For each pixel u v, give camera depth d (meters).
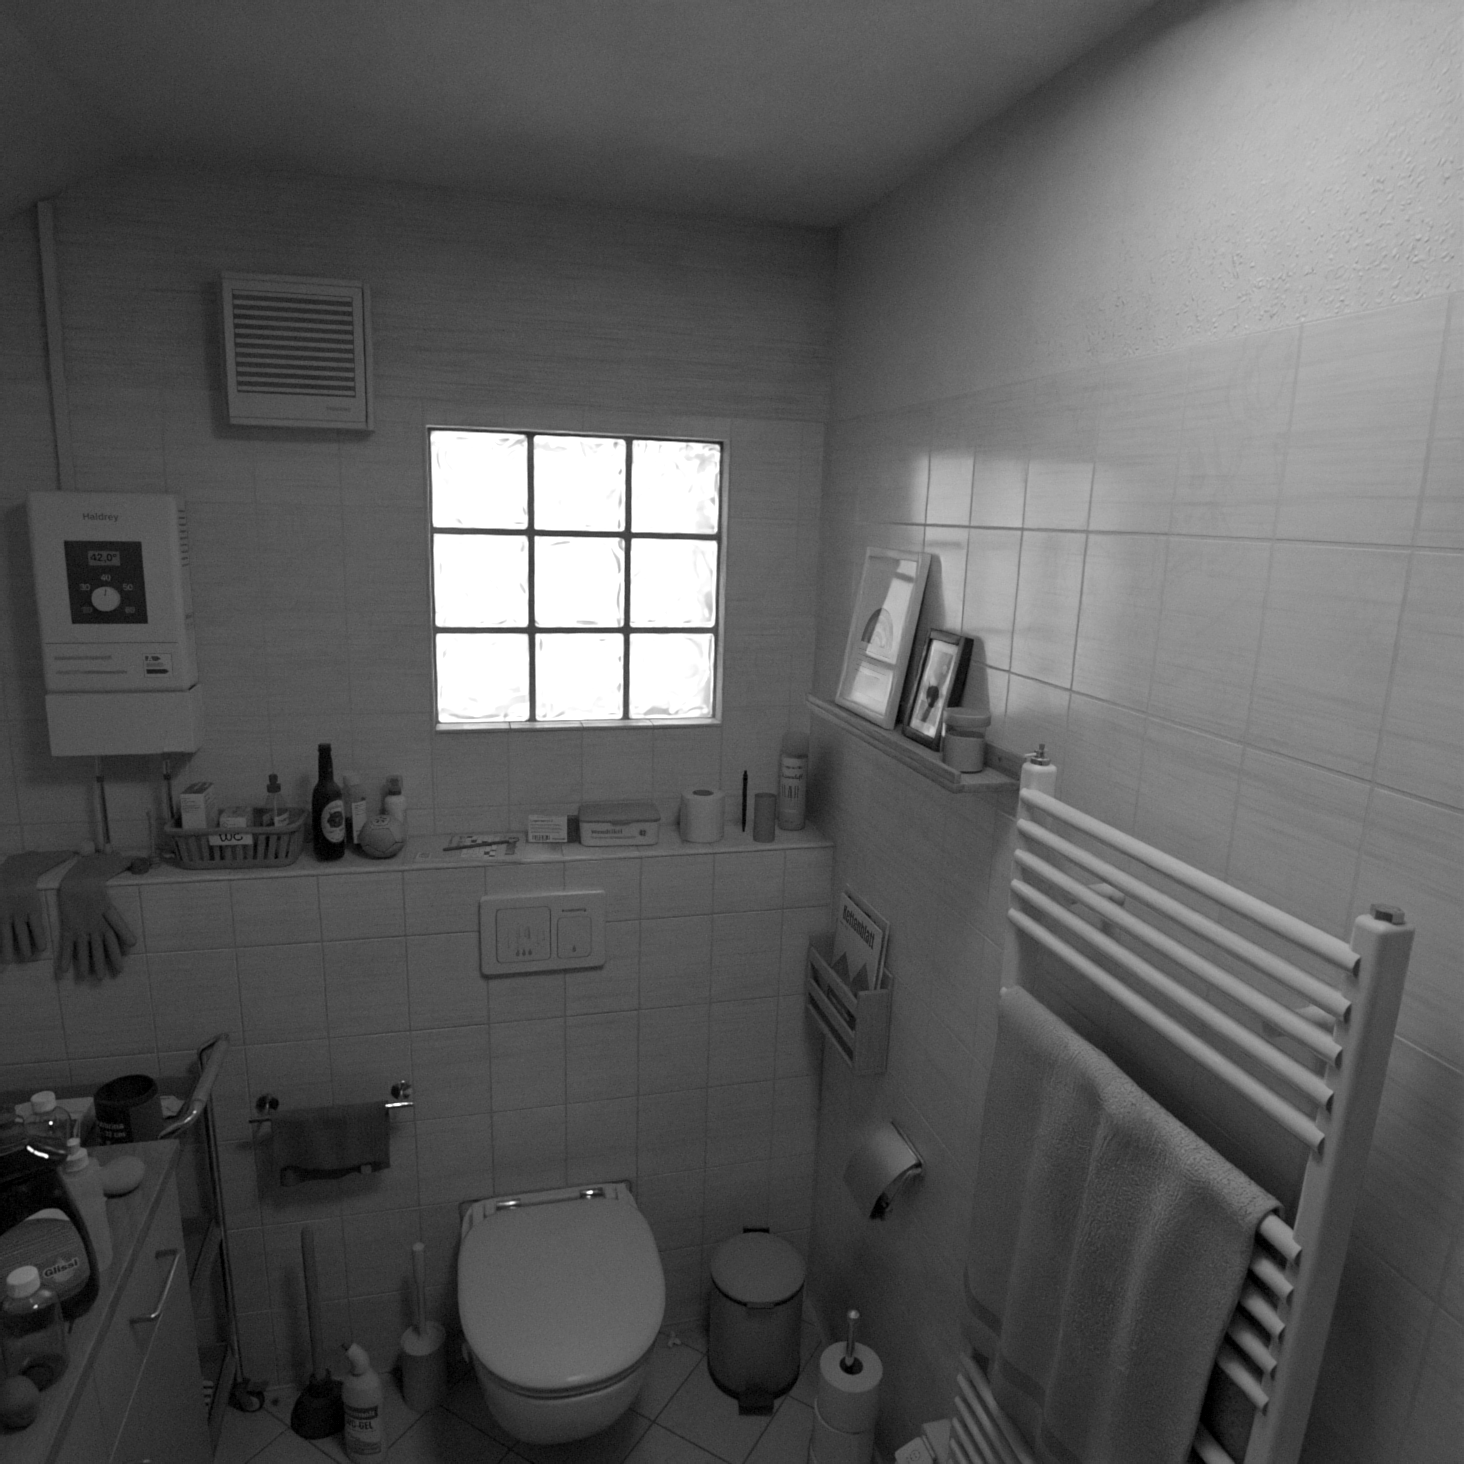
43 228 1.651
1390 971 0.762
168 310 1.744
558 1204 2.000
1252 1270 0.879
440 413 1.894
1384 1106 0.844
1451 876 0.782
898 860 1.808
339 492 1.879
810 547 2.143
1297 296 0.919
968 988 1.565
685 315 1.977
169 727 1.805
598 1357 1.632
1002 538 1.434
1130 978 1.178
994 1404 1.338
